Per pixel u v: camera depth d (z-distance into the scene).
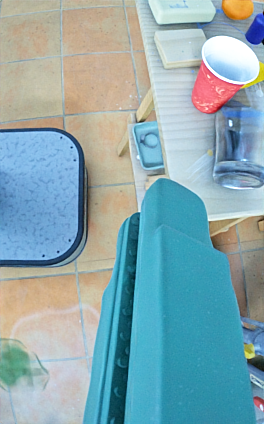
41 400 1.020
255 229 1.226
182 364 0.057
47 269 1.117
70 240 0.890
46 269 1.117
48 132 0.945
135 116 0.956
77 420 1.017
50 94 1.249
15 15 1.320
